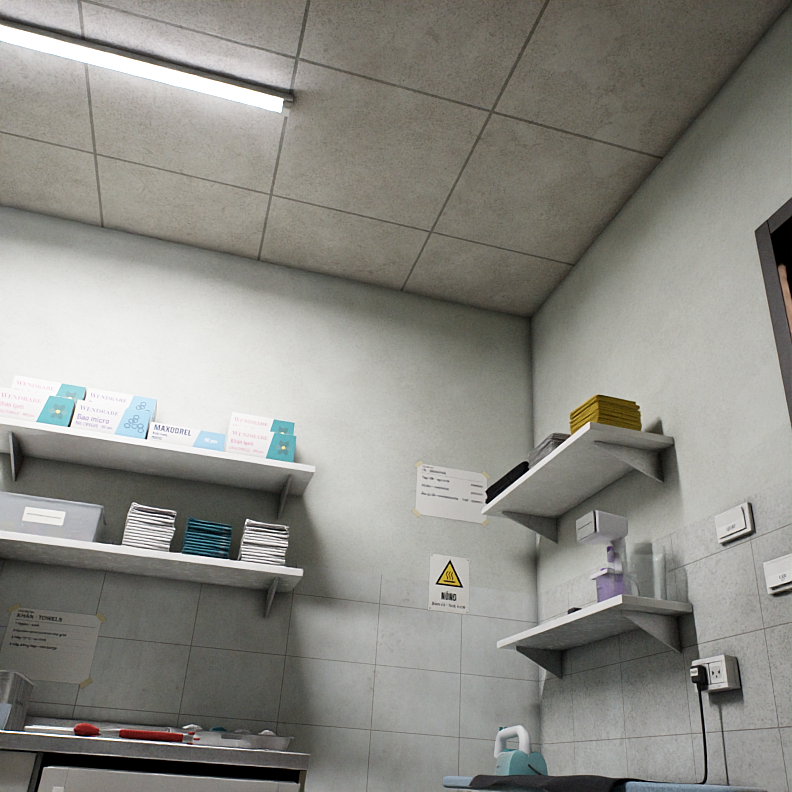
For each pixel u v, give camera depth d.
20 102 2.414
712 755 1.759
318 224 2.855
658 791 1.407
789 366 1.720
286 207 2.781
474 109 2.330
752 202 1.972
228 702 2.366
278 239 2.949
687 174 2.300
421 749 2.461
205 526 2.374
